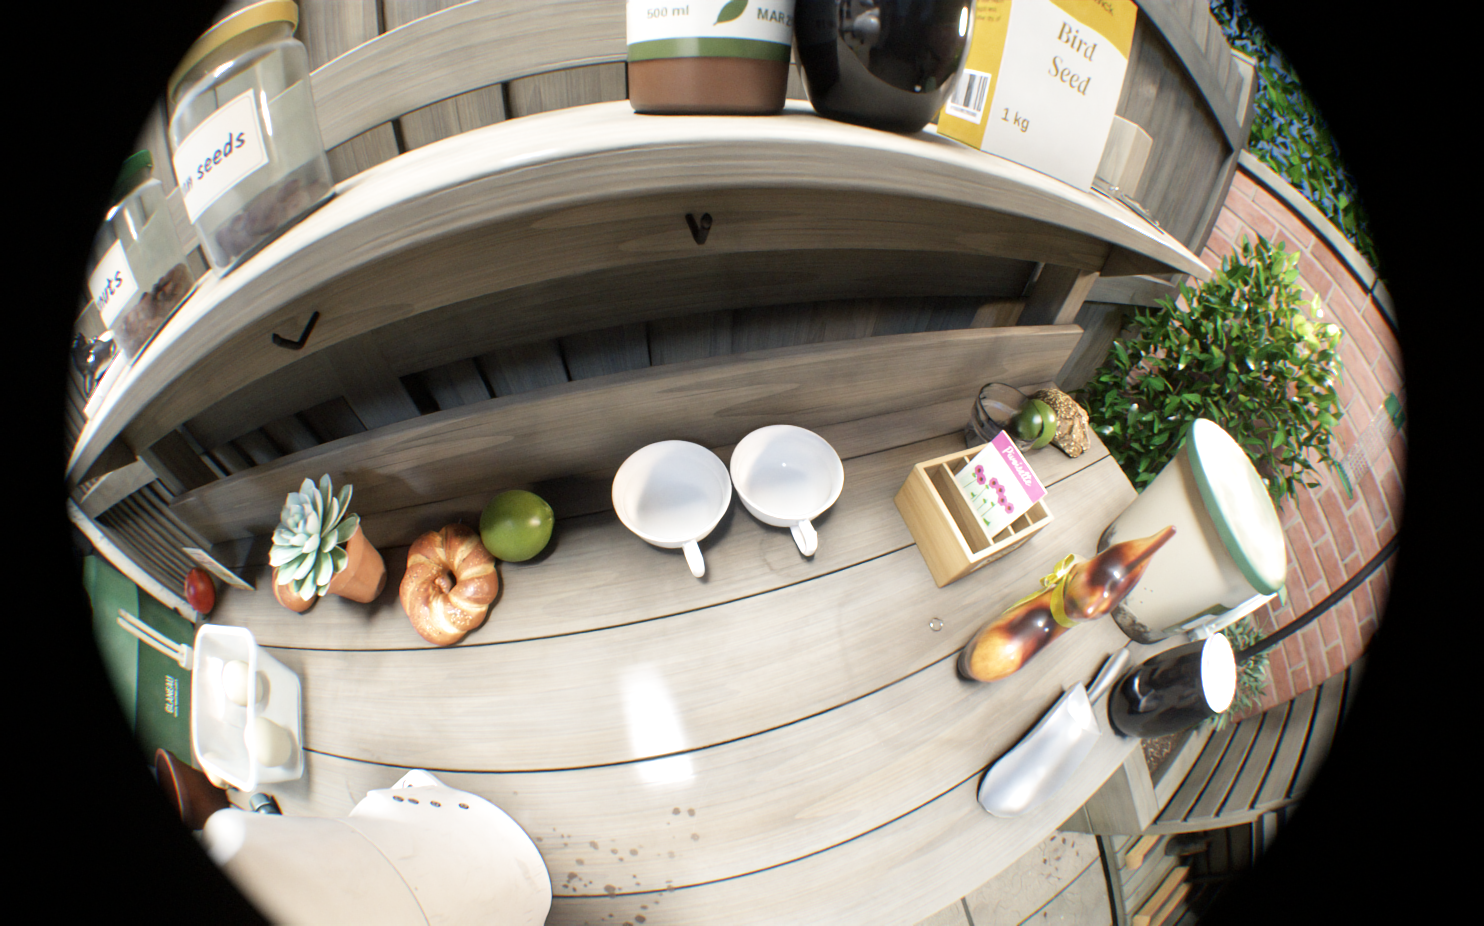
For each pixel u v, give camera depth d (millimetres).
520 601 311
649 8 93
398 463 306
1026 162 175
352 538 250
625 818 206
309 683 207
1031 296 484
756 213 245
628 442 384
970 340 409
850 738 254
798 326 492
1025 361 478
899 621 317
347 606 272
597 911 147
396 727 213
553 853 177
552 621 303
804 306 470
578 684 272
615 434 370
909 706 268
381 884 53
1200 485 196
